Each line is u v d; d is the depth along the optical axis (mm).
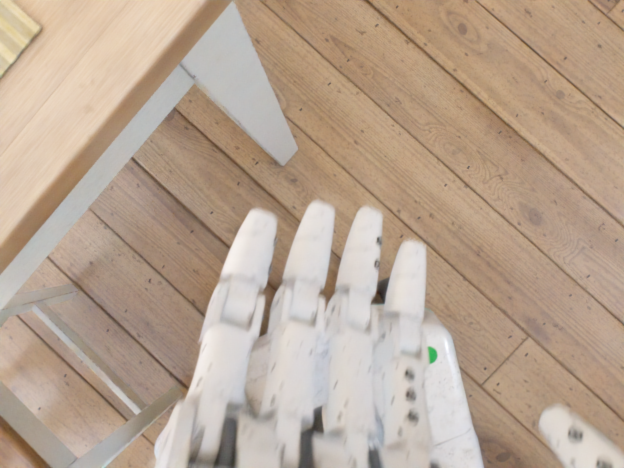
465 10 1026
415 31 1034
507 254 1029
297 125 1057
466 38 1027
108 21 313
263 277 125
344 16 1044
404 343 139
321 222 141
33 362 1108
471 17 1025
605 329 1018
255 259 125
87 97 315
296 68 1053
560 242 1021
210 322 111
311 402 111
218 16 334
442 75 1032
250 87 531
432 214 1038
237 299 119
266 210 1063
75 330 1100
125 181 1085
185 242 1078
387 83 1040
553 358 1035
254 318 118
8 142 319
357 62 1044
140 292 1087
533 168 1022
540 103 1018
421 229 1041
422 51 1042
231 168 1067
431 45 1032
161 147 1077
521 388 1032
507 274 1029
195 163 1072
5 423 648
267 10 1056
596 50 1008
